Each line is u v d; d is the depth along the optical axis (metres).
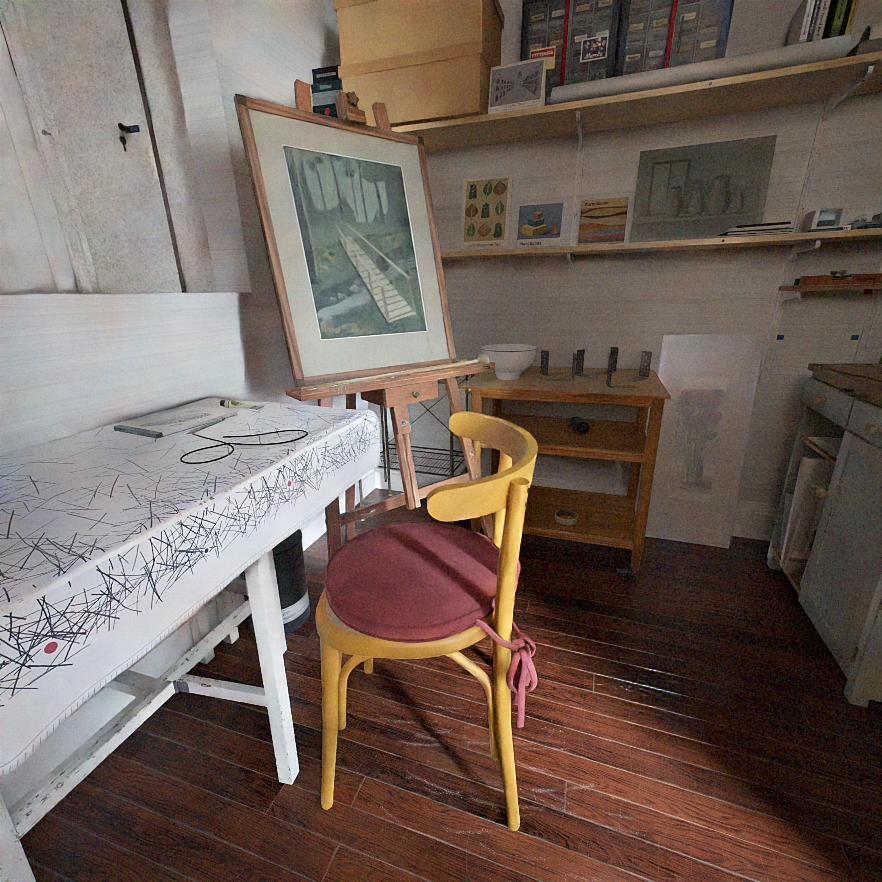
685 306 1.870
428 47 1.593
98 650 0.561
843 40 1.313
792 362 1.816
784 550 1.676
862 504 1.241
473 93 1.589
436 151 1.990
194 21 1.378
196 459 0.873
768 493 1.988
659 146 1.741
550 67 1.635
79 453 0.915
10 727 0.470
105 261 1.853
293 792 1.050
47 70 1.667
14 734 0.472
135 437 1.009
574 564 1.869
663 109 1.578
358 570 0.984
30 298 1.000
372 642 0.850
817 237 1.485
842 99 1.474
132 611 0.602
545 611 1.603
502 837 0.959
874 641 1.184
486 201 1.959
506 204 1.935
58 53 1.633
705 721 1.204
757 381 1.872
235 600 1.630
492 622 0.907
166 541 0.639
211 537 0.711
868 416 1.247
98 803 1.044
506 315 2.106
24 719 0.483
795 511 1.636
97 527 0.629
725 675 1.341
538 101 1.578
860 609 1.202
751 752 1.127
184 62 1.426
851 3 1.368
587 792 1.040
